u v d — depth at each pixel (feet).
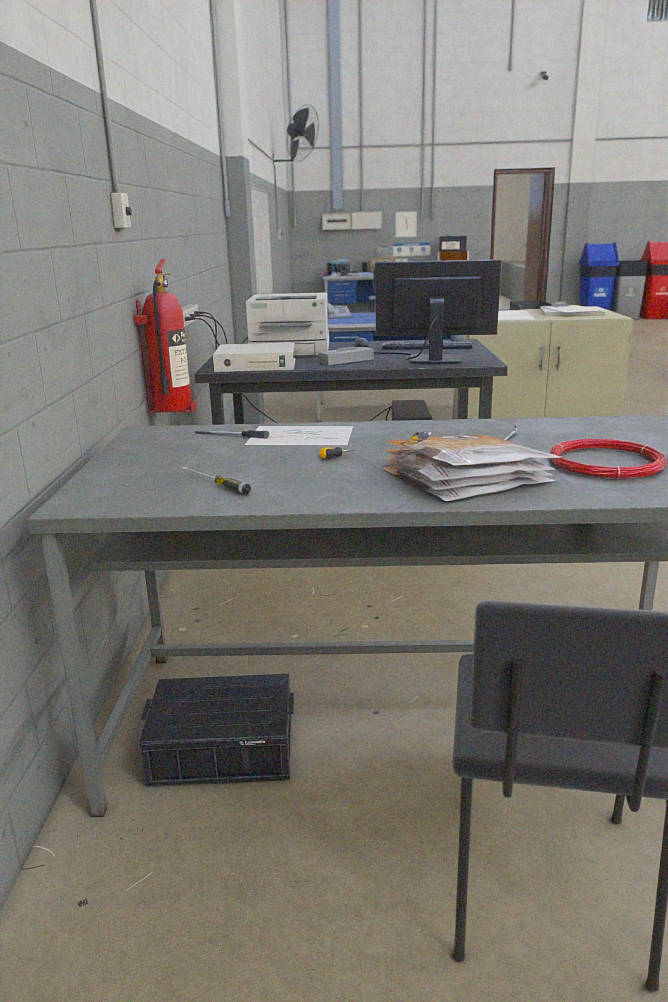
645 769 4.351
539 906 5.520
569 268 36.088
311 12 32.648
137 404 9.513
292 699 7.140
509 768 4.536
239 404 13.139
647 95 33.574
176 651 8.098
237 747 6.698
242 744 6.655
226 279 16.793
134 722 7.701
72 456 7.246
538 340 13.793
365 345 12.372
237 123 16.131
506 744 4.881
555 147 34.379
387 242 35.954
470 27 32.753
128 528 5.454
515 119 33.999
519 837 6.139
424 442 5.940
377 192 35.175
